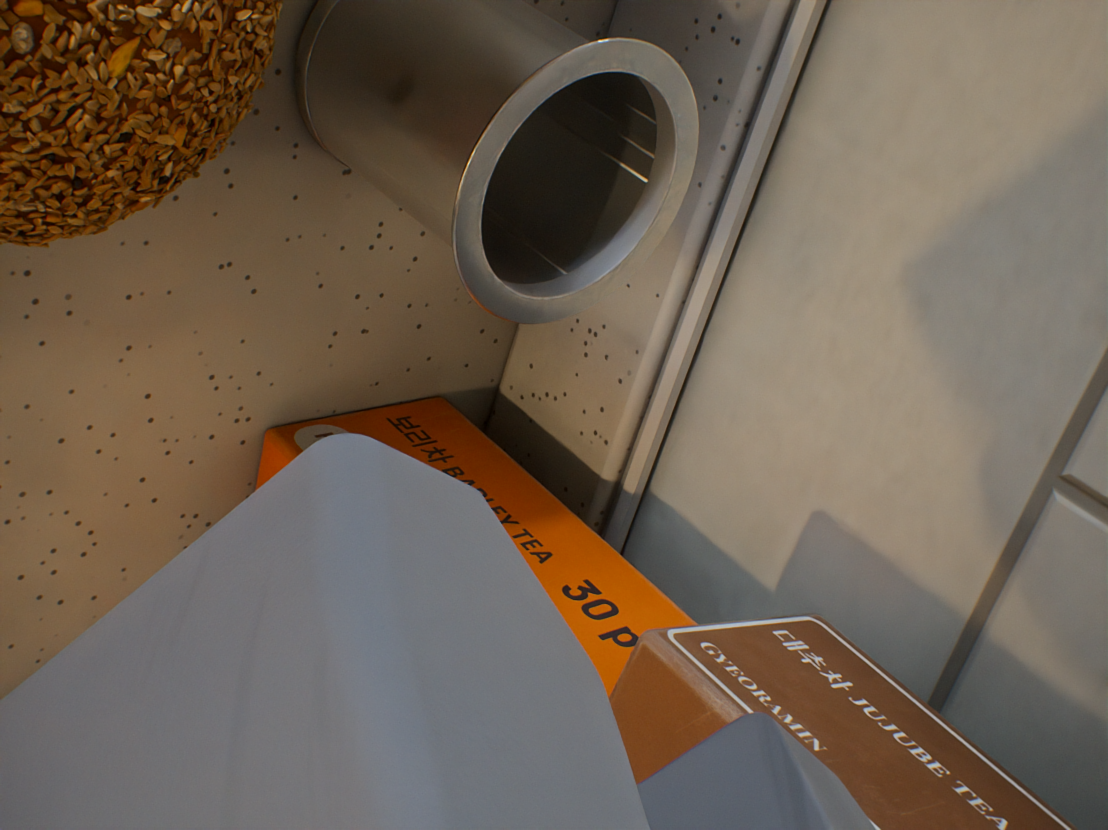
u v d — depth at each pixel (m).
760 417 0.381
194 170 0.281
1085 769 0.327
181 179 0.281
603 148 0.345
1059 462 0.324
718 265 0.379
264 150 0.350
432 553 0.120
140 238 0.342
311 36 0.335
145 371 0.362
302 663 0.104
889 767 0.297
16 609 0.376
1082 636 0.324
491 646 0.113
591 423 0.411
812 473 0.371
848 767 0.290
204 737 0.107
